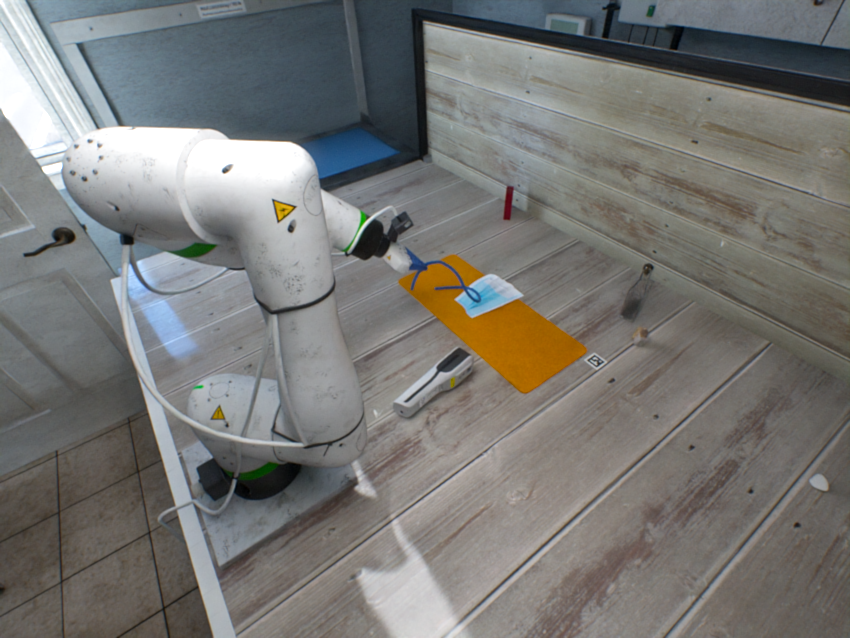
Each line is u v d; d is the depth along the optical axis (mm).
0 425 1790
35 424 1862
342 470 866
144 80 1813
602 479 839
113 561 1631
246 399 694
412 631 682
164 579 1575
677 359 1040
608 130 1164
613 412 945
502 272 1321
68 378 1838
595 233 1351
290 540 793
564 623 678
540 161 1405
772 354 1033
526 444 903
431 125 1800
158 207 442
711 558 731
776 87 817
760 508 783
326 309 537
